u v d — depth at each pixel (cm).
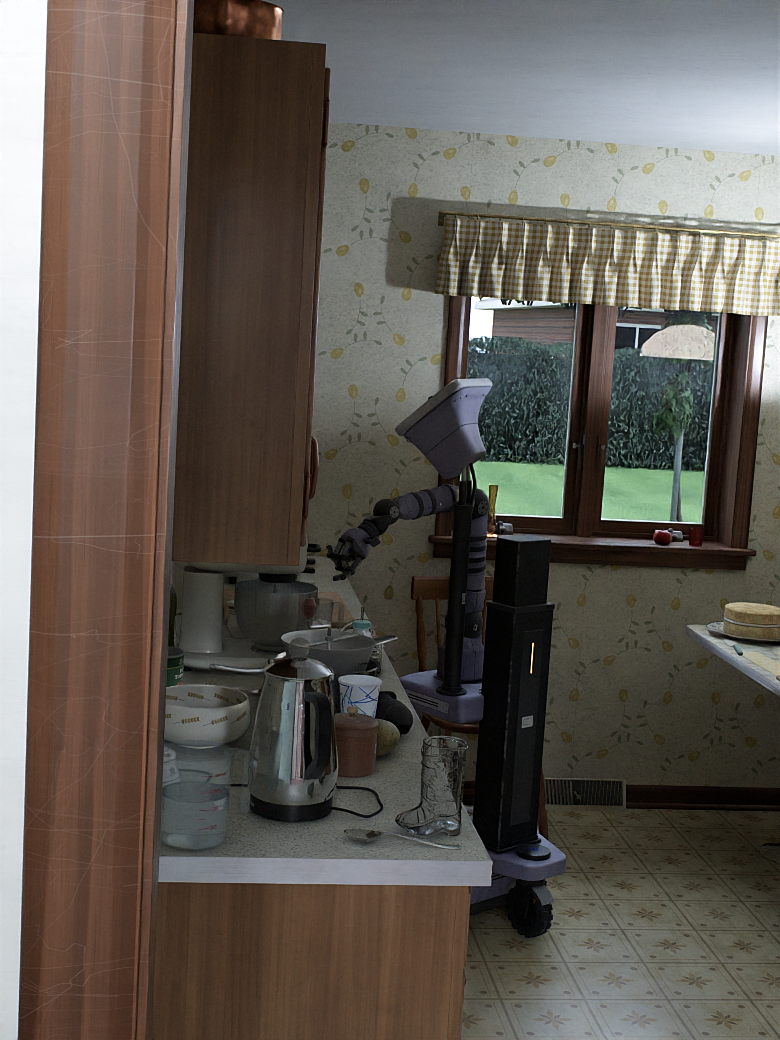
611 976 401.6
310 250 212.1
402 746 288.3
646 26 326.5
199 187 209.2
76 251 66.1
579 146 516.2
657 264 514.2
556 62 374.7
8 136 66.5
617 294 519.0
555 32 338.5
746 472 537.9
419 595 517.0
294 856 224.8
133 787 70.4
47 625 68.2
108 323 66.9
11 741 70.2
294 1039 227.9
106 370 67.2
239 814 242.6
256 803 242.2
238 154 209.2
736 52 349.0
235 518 216.0
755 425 535.6
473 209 514.9
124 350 67.3
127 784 70.2
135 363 67.5
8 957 71.6
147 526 68.9
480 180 513.8
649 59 363.6
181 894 222.7
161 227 67.2
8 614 69.3
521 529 547.4
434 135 509.9
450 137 510.6
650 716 547.4
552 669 540.6
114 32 65.2
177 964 224.1
